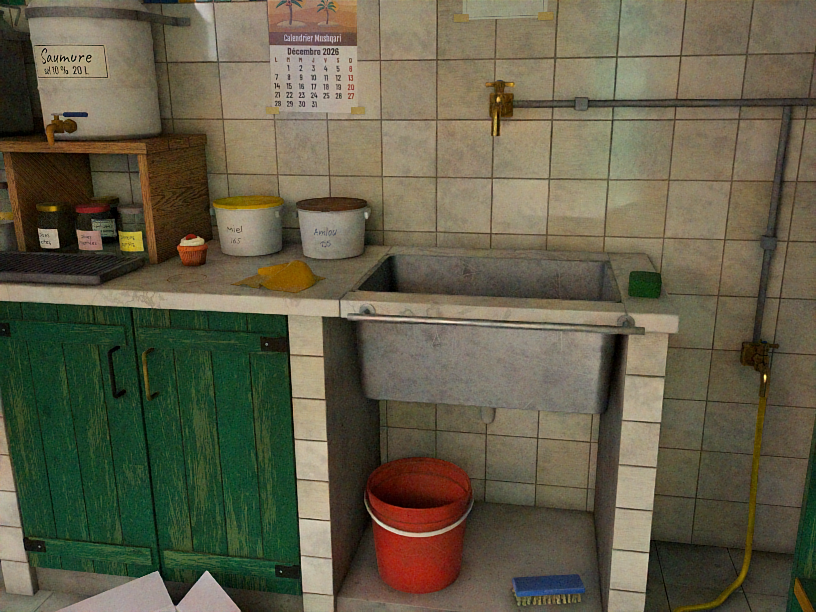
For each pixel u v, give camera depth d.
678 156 1.895
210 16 2.007
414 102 1.973
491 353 1.615
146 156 1.808
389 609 1.828
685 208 1.927
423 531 1.785
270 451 1.738
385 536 1.829
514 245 2.033
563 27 1.859
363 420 2.040
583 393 1.607
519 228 2.018
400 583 1.854
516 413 2.168
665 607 1.926
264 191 2.117
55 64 1.791
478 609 1.800
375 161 2.037
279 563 1.812
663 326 1.455
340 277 1.742
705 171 1.894
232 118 2.075
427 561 1.818
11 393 1.821
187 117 2.097
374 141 2.022
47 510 1.902
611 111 1.893
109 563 1.915
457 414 2.204
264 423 1.720
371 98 1.991
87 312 1.720
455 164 2.000
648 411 1.544
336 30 1.956
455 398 1.665
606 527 1.789
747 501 2.118
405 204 2.055
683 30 1.816
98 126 1.831
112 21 1.791
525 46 1.887
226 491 1.791
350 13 1.938
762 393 1.874
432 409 2.213
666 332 1.458
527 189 1.985
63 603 1.959
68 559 1.935
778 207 1.887
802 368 1.988
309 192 2.094
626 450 1.577
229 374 1.700
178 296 1.625
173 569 1.884
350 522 1.948
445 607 1.807
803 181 1.863
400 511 1.770
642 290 1.556
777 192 1.851
